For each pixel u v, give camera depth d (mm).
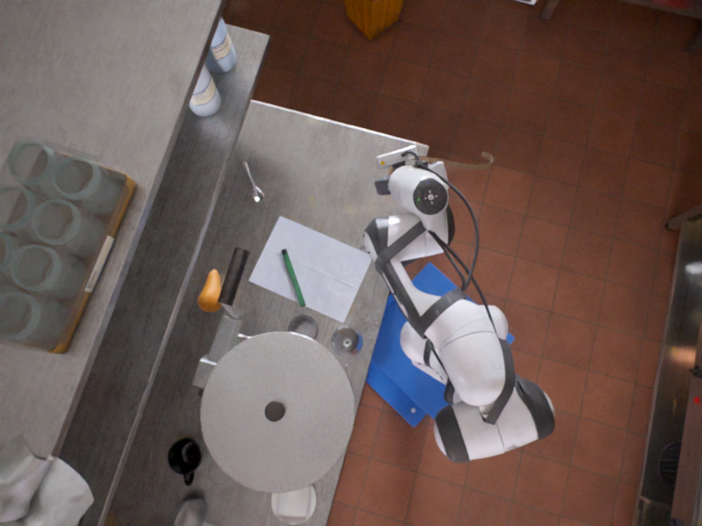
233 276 1034
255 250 1629
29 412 843
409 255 1143
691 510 1783
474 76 2698
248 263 1621
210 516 1481
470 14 2767
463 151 2619
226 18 2775
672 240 2521
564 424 2362
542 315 2458
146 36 971
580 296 2473
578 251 2515
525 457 2337
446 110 2663
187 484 1439
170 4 983
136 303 1177
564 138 2627
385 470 2331
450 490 2313
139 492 1496
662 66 2698
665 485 2156
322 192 1664
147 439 1523
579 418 2367
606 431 2355
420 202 1074
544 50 2722
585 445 2344
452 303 1032
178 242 1204
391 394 2382
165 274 1189
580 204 2560
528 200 2567
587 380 2399
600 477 2318
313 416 959
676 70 2693
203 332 1581
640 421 2362
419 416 2363
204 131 1256
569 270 2498
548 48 2724
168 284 1185
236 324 1313
